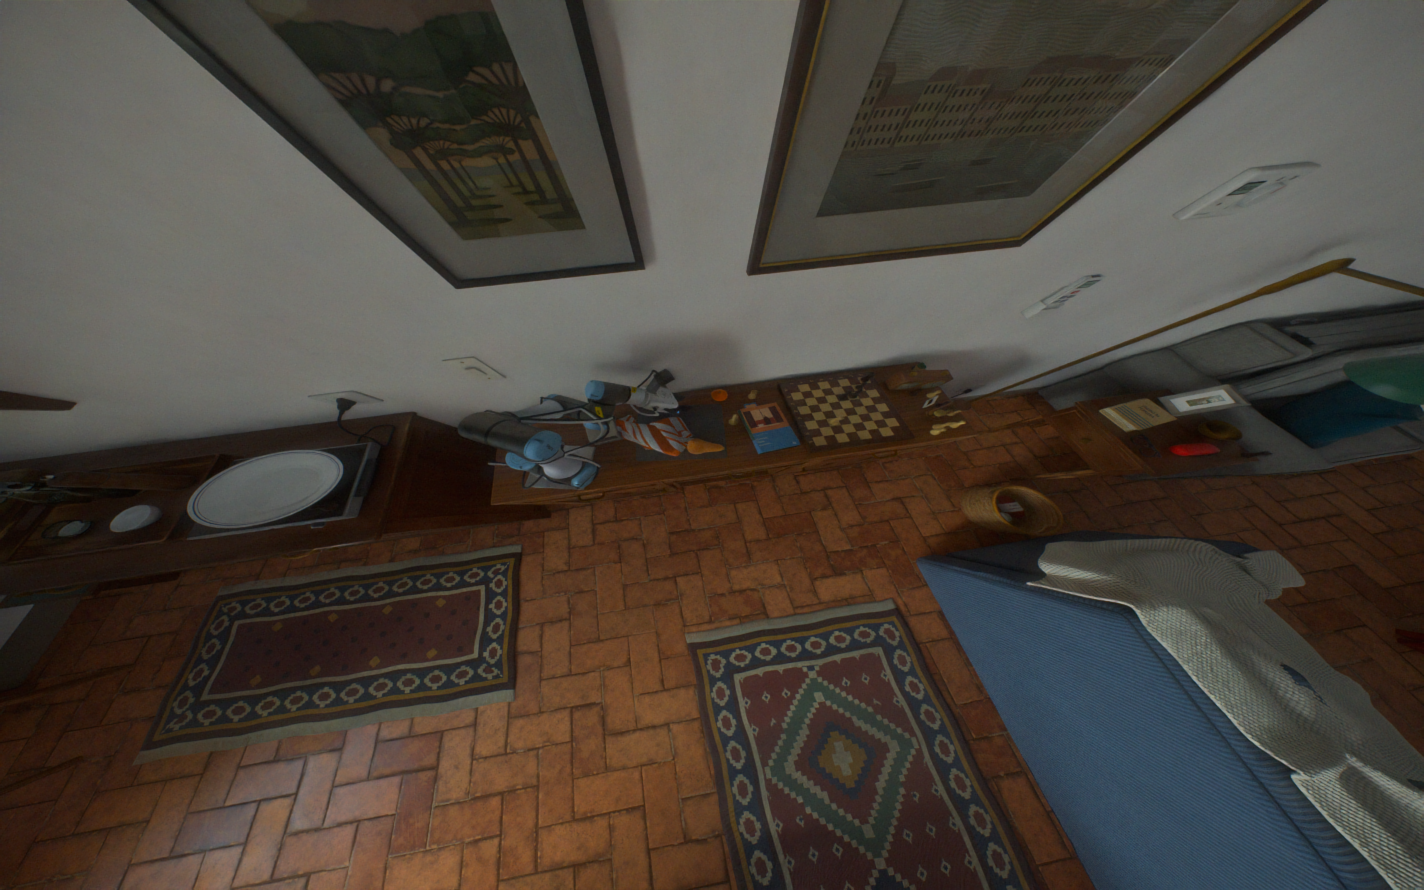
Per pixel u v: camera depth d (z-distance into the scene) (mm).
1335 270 612
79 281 376
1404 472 1589
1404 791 536
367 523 713
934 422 948
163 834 1038
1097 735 790
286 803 1068
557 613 1343
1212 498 1540
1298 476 1590
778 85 291
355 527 709
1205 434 1130
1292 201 552
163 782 1101
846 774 1074
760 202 402
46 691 1099
